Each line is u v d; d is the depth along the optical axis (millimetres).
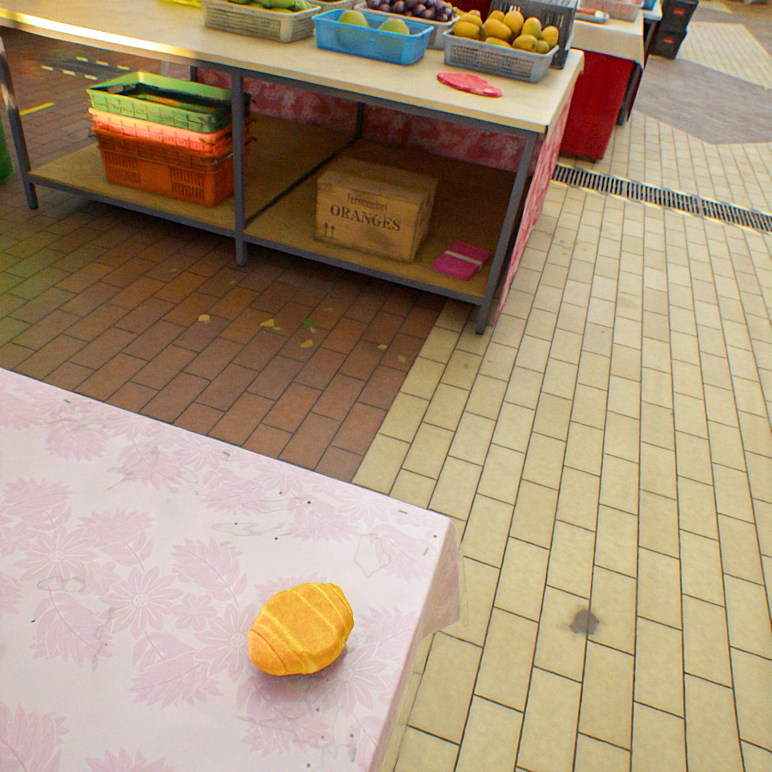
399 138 3874
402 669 687
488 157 3786
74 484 824
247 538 791
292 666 632
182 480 851
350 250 2729
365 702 652
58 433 890
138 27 2535
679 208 4170
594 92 4351
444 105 2179
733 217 4150
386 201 2559
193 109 3004
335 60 2460
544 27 2761
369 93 2235
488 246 2921
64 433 891
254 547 782
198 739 604
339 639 658
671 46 8722
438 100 2185
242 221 2735
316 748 612
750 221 4163
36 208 3080
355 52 2548
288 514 827
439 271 2675
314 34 2798
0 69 2672
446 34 2554
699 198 4345
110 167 2905
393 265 2671
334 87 2262
